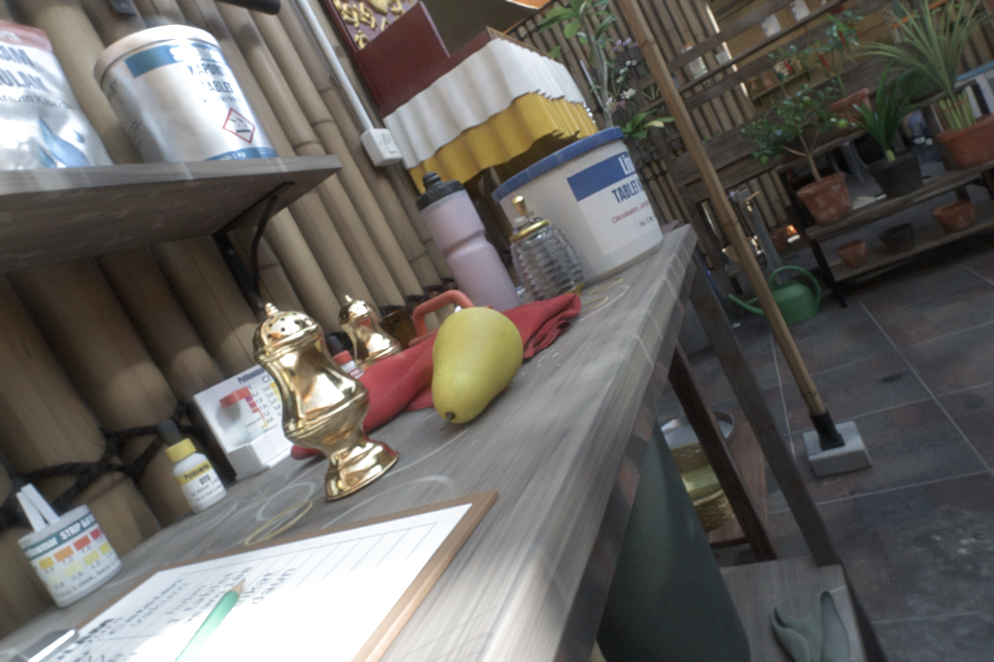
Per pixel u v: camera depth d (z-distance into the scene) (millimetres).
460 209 752
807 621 810
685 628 742
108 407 586
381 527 257
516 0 4689
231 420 618
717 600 781
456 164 1177
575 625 216
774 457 895
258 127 669
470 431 355
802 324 2618
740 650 796
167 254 712
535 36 4684
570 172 701
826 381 1999
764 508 1159
